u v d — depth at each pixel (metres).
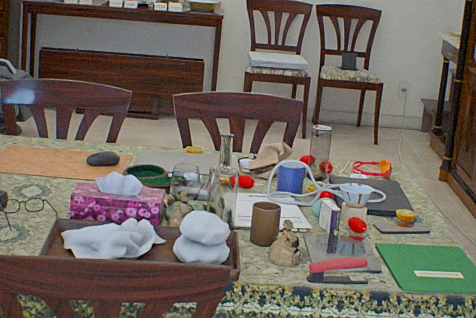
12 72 6.101
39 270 1.943
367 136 7.171
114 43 7.298
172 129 6.855
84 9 6.812
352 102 7.481
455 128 6.077
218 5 6.952
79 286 1.960
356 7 7.237
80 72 7.055
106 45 7.300
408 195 3.091
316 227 2.716
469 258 2.562
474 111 5.704
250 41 7.330
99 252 2.324
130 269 1.949
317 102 6.900
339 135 7.123
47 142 3.321
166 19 6.851
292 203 2.866
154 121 7.039
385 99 7.483
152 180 2.922
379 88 6.887
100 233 2.355
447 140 6.107
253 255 2.464
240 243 2.540
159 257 2.376
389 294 2.282
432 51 7.397
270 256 2.424
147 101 7.129
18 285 1.965
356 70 7.009
